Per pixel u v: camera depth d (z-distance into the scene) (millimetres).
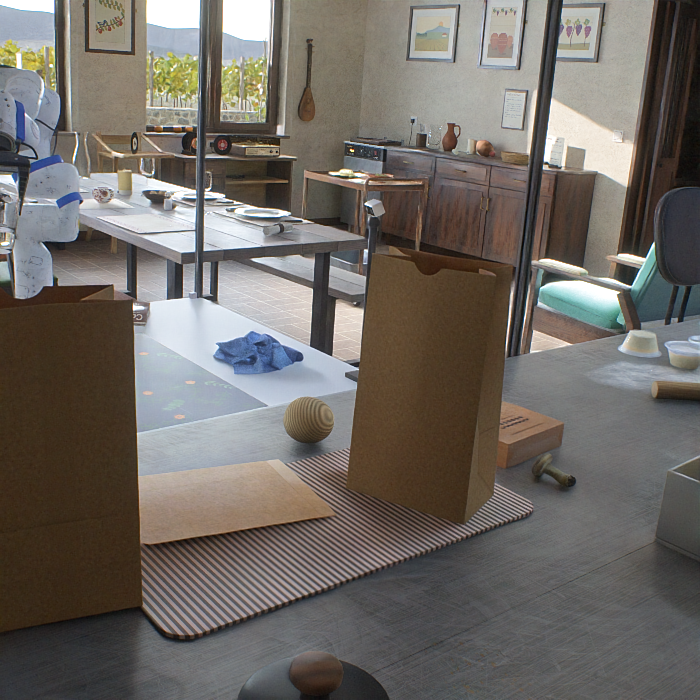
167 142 7479
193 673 709
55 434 717
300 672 646
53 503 729
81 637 743
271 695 667
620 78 6318
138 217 3830
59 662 710
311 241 3556
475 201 6945
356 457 1027
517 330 1685
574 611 830
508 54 7089
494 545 943
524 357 1626
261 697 665
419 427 974
